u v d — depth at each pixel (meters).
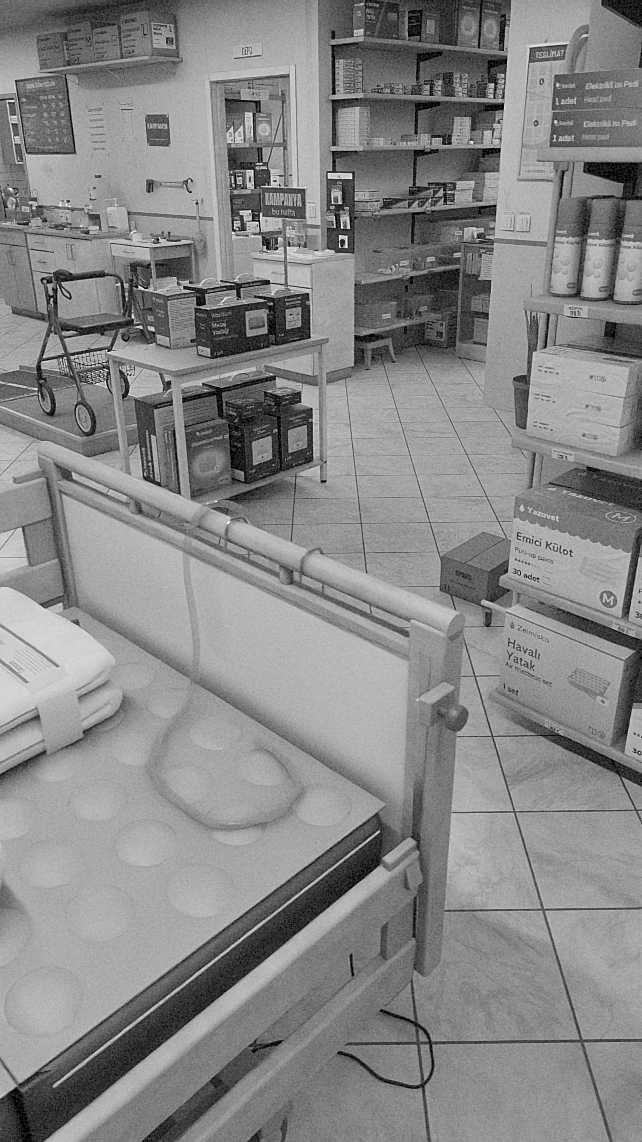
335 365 6.256
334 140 6.080
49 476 1.706
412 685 1.137
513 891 1.993
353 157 6.273
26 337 7.931
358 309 6.795
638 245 1.858
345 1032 1.233
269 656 1.376
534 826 2.181
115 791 1.268
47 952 1.023
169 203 7.374
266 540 1.282
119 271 7.811
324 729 1.333
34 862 1.142
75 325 4.787
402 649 1.137
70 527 1.739
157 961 1.010
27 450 4.953
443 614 1.073
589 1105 1.548
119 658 1.611
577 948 1.850
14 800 1.254
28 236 8.246
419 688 1.127
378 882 1.179
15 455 4.874
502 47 6.625
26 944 1.033
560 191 2.424
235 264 7.445
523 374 5.398
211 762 1.336
